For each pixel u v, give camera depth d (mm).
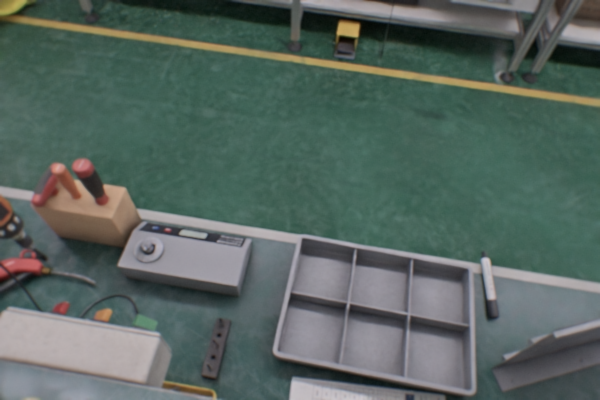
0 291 804
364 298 844
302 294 809
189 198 1903
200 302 828
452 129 2206
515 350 806
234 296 837
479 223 1904
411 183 2006
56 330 460
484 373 781
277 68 2394
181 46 2456
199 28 2553
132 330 466
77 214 792
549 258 1826
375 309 804
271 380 757
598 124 2276
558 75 2477
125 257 811
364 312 826
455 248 1830
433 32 2641
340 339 798
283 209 1895
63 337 457
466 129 2210
